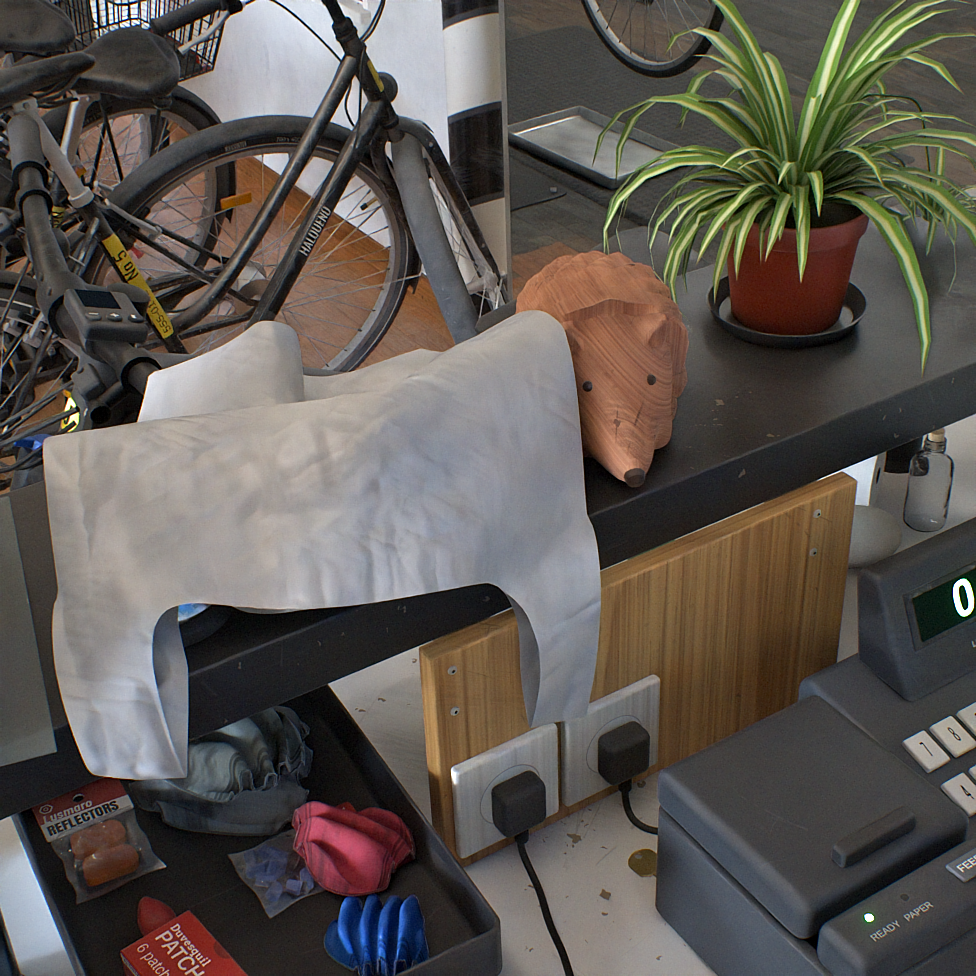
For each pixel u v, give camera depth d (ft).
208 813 3.452
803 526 3.678
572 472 3.294
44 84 7.530
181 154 8.618
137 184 8.611
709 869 3.133
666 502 3.448
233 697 3.013
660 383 3.384
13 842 3.695
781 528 3.635
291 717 3.638
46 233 4.570
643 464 3.285
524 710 3.428
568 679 3.308
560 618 3.264
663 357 3.402
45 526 3.372
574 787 3.608
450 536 3.095
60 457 3.095
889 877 2.984
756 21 17.810
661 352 3.392
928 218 4.447
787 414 3.664
